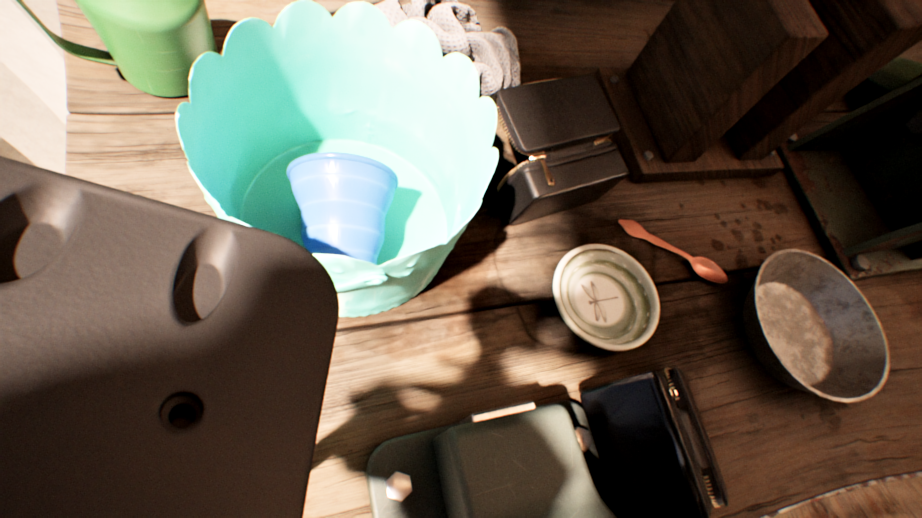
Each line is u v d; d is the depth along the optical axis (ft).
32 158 2.375
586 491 0.906
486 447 0.905
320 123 1.299
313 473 1.024
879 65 1.357
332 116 1.293
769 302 1.542
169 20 1.108
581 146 1.310
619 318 1.342
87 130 1.195
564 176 1.275
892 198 1.779
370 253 1.101
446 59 1.085
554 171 1.269
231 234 0.187
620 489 1.059
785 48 1.176
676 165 1.605
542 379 1.242
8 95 2.077
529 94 1.273
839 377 1.452
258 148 1.211
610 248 1.369
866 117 1.728
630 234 1.504
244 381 0.165
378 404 1.113
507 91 1.254
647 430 1.054
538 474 0.904
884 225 1.806
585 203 1.495
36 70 1.942
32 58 1.889
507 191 1.346
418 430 1.113
